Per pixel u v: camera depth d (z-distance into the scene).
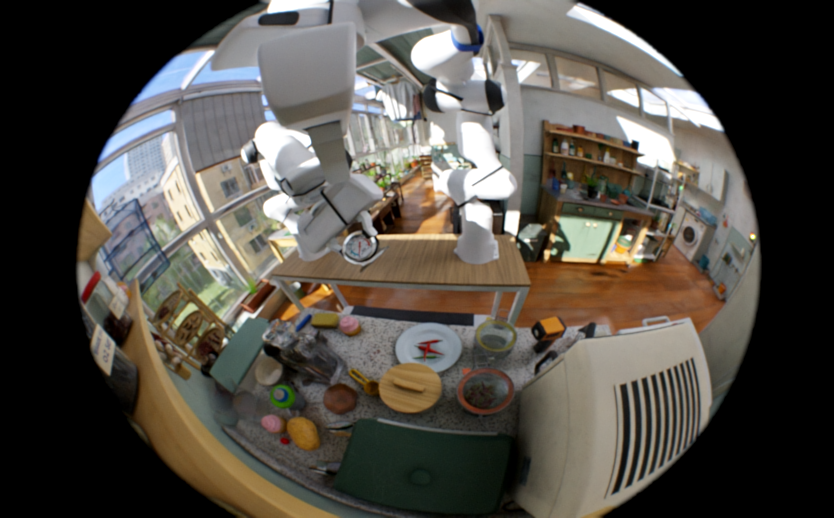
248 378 0.430
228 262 1.487
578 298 1.519
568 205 1.487
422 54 0.197
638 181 1.403
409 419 0.356
